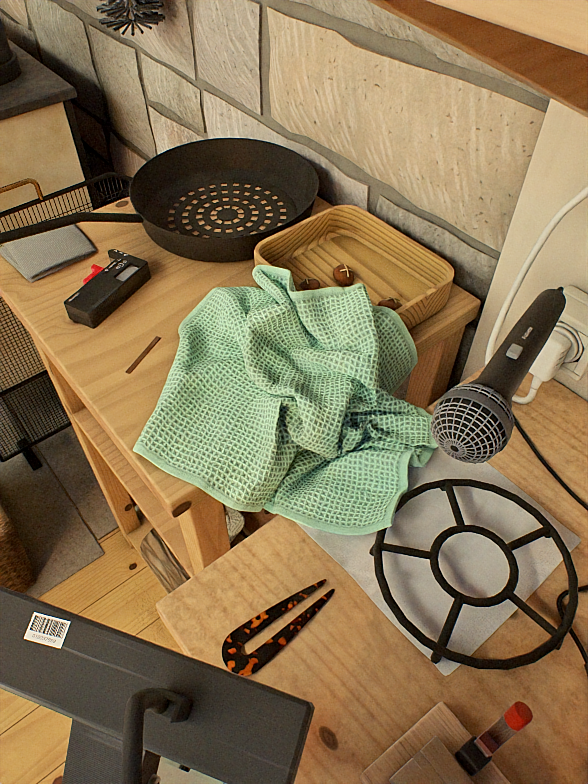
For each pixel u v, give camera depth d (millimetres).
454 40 283
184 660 204
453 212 720
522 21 146
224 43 892
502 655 496
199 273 764
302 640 505
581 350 591
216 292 708
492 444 381
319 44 761
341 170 859
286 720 193
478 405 383
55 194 1169
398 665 492
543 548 557
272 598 529
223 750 191
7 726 1143
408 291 728
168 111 1176
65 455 1544
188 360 639
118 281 716
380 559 530
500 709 470
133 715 157
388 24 664
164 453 572
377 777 431
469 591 531
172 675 203
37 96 1106
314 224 771
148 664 205
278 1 793
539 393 681
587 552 555
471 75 625
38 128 1149
